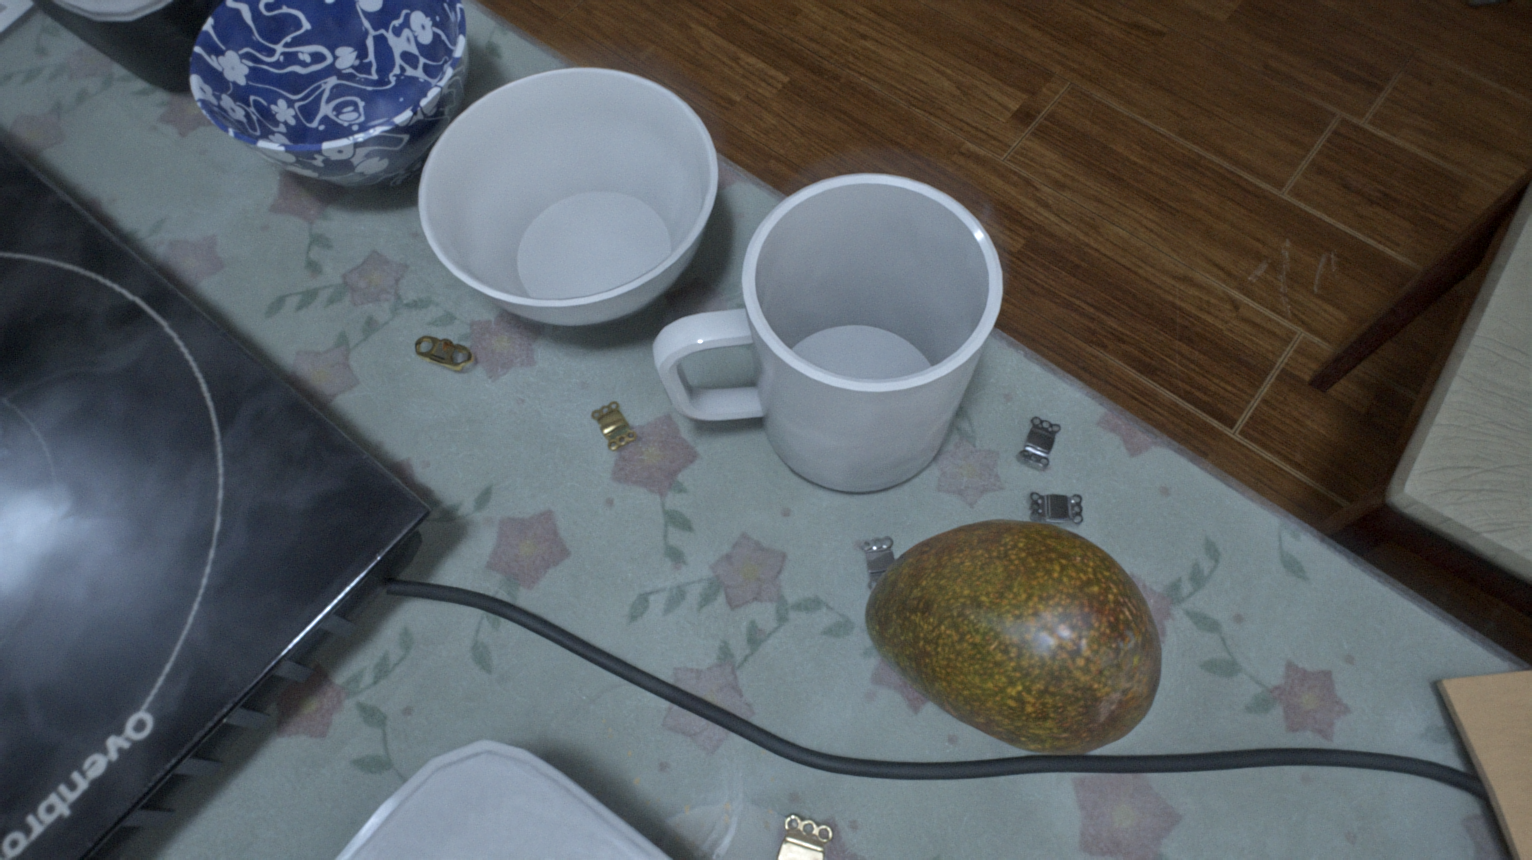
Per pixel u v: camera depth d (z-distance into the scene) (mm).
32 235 365
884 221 320
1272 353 1226
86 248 361
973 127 1392
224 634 298
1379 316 1055
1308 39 1447
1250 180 1340
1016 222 1321
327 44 427
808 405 294
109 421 331
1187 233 1306
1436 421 698
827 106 1416
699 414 341
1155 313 1255
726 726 322
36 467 324
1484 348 718
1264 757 313
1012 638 264
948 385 286
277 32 413
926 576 292
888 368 375
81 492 320
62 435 329
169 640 298
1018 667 263
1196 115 1391
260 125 403
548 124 387
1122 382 1214
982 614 270
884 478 345
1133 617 265
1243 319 1248
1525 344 718
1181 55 1440
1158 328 1245
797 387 287
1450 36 1443
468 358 385
